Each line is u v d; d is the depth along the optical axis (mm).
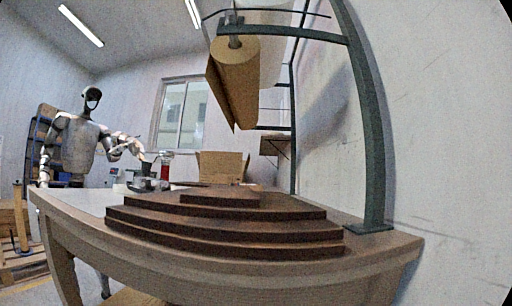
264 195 440
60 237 197
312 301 176
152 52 2424
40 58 1049
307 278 154
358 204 372
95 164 2352
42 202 175
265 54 689
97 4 1060
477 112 70
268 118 2338
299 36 307
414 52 165
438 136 146
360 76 280
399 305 141
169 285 186
